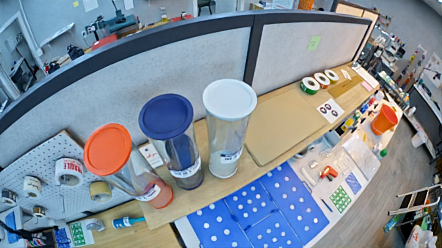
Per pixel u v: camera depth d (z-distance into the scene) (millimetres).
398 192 1674
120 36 2262
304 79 764
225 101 292
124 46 306
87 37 2005
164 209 446
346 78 870
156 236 769
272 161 554
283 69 684
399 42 2390
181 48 395
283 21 469
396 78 2860
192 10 2704
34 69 3199
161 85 448
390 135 1407
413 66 2261
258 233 810
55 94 272
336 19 574
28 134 265
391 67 2571
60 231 635
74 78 279
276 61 620
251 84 637
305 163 1071
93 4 1684
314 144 1159
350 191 939
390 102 1755
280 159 559
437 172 1613
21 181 284
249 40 479
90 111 370
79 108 342
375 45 2706
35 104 239
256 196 942
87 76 304
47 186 387
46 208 453
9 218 252
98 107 378
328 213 863
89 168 202
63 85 270
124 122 467
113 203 814
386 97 1800
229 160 407
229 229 822
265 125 629
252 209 892
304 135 610
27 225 457
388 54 2567
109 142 234
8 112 182
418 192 1200
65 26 1613
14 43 1873
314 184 973
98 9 1797
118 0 1888
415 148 2161
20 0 688
